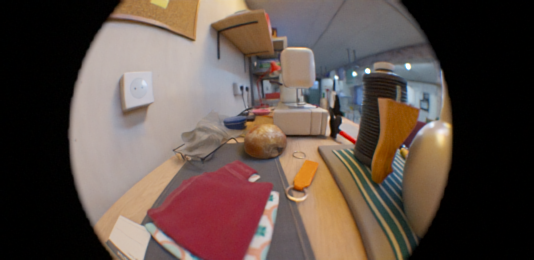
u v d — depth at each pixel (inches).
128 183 5.17
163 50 8.22
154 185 5.65
